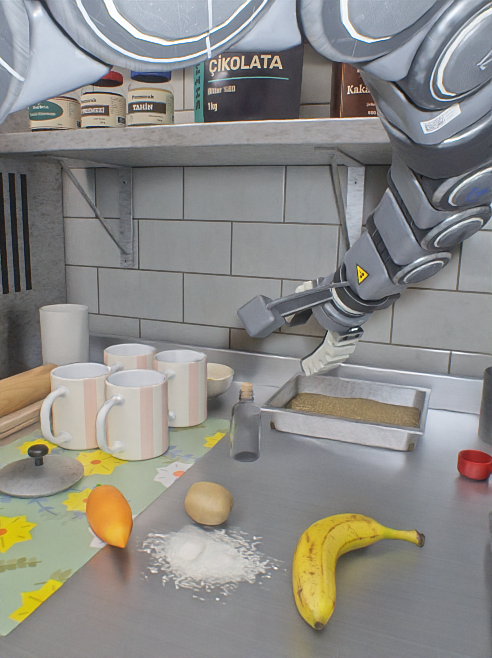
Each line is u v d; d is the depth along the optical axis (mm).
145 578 471
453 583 471
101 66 106
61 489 603
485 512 588
